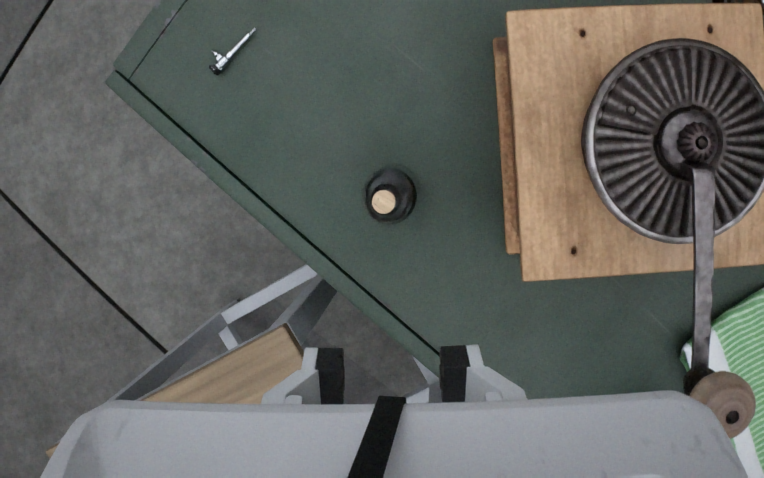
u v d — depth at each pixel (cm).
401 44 47.9
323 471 15.8
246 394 66.6
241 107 50.3
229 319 130.9
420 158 49.1
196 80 50.4
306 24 48.6
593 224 37.5
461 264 50.0
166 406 18.5
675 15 34.9
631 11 35.3
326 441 16.9
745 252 36.5
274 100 49.9
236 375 66.4
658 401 17.7
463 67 47.6
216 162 51.6
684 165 29.3
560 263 38.2
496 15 46.7
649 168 30.4
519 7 46.4
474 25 47.0
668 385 49.3
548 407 17.9
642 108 29.9
